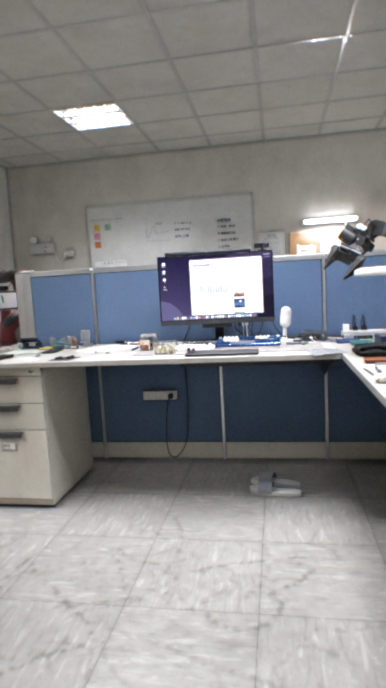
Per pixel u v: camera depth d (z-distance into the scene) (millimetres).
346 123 5065
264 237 5621
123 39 3147
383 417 2766
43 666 1393
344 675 1303
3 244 5943
